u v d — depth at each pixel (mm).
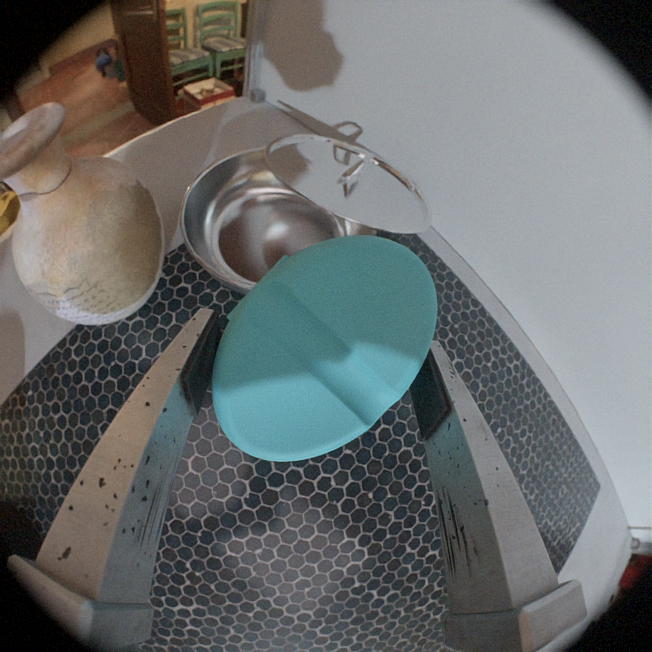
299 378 87
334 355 91
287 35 351
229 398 81
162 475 58
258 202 413
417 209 390
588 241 264
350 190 340
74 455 241
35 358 262
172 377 67
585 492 368
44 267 148
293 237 403
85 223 159
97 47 2036
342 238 84
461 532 56
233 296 357
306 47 355
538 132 230
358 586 262
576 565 307
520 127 245
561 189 256
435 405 84
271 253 386
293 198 429
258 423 85
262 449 86
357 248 79
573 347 371
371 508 303
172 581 219
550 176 257
